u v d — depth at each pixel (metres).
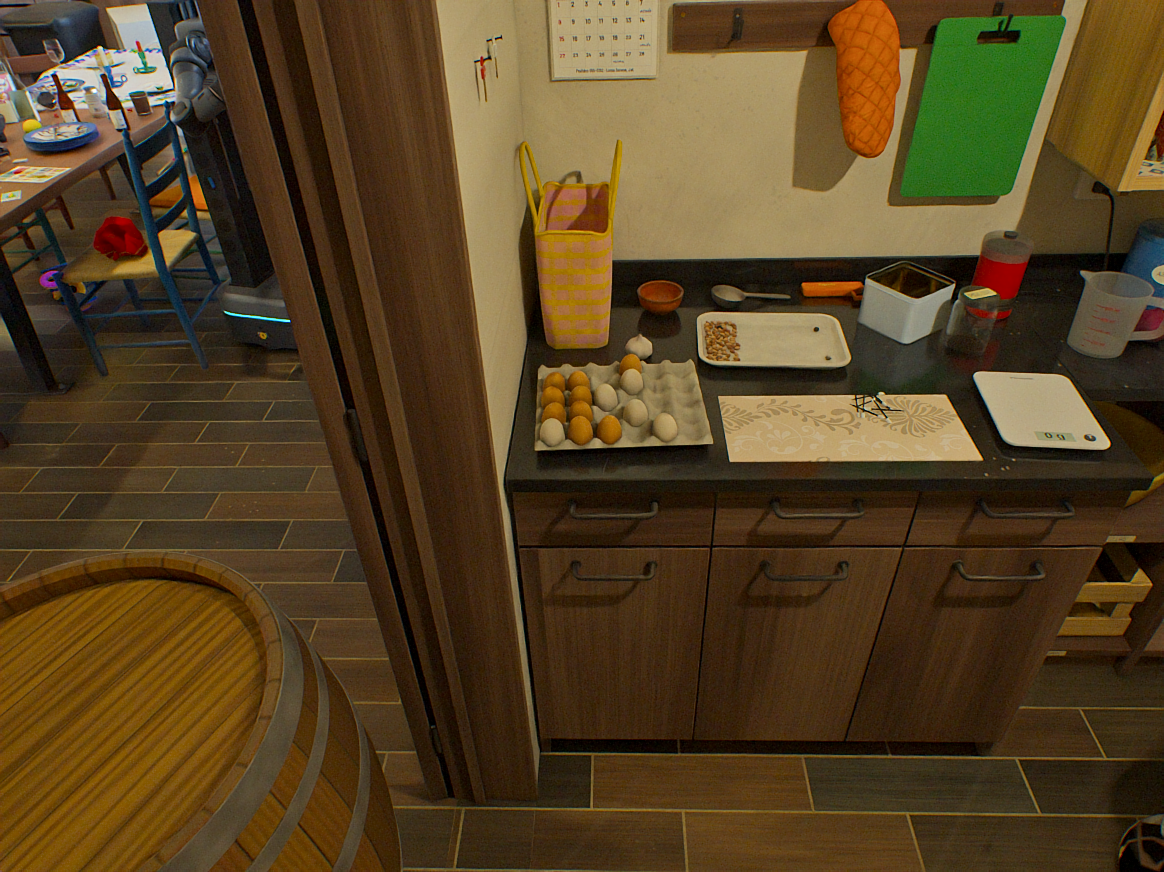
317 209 0.954
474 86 1.074
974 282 1.663
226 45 0.839
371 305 1.021
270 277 3.395
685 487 1.306
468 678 1.524
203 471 2.767
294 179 1.043
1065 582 1.455
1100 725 1.909
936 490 1.296
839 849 1.697
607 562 1.455
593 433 1.361
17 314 2.970
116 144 3.273
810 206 1.728
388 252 0.986
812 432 1.380
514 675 1.514
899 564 1.440
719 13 1.487
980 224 1.742
